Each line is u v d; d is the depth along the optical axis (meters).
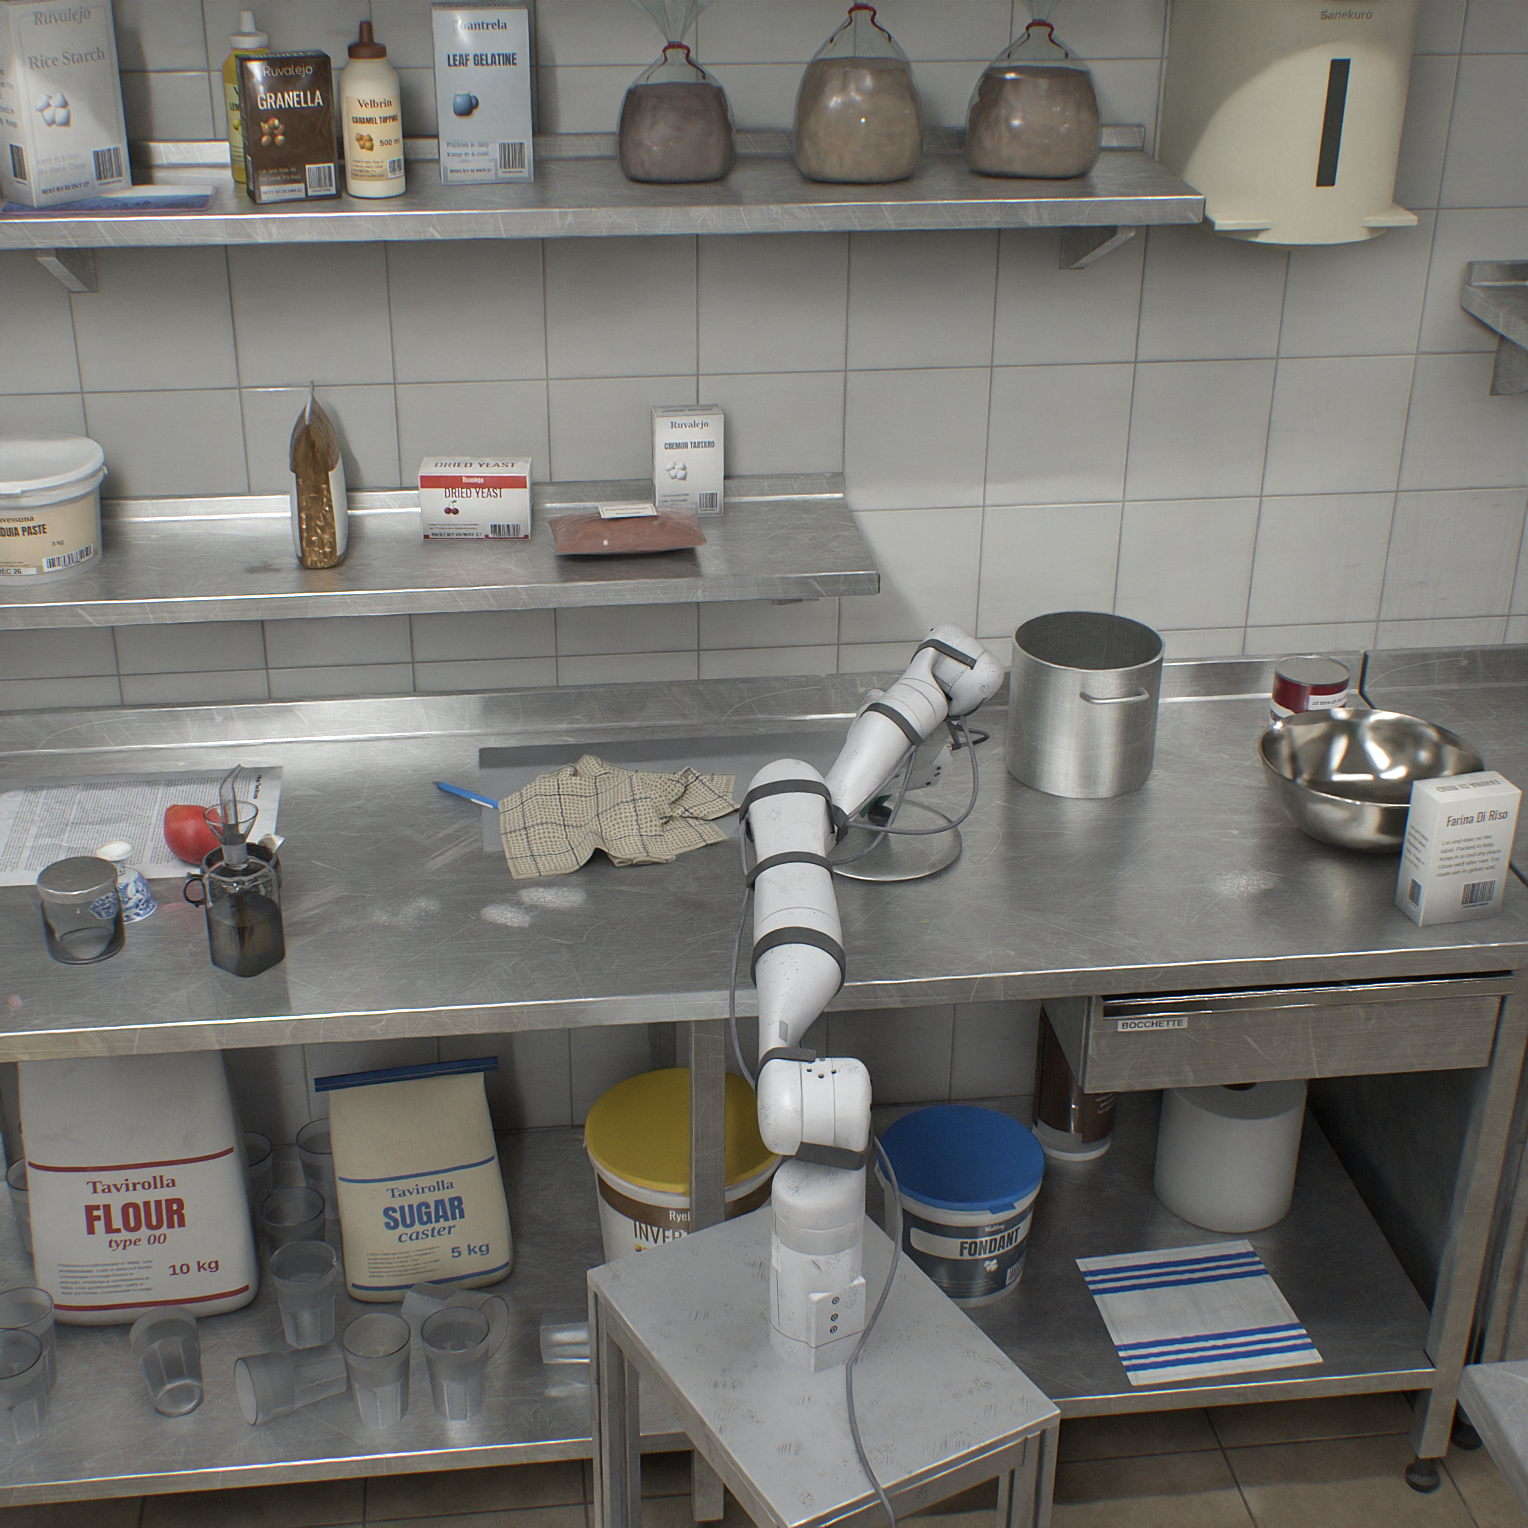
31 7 2.489
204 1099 2.956
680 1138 3.044
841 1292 2.229
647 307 2.966
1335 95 2.696
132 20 2.729
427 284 2.917
